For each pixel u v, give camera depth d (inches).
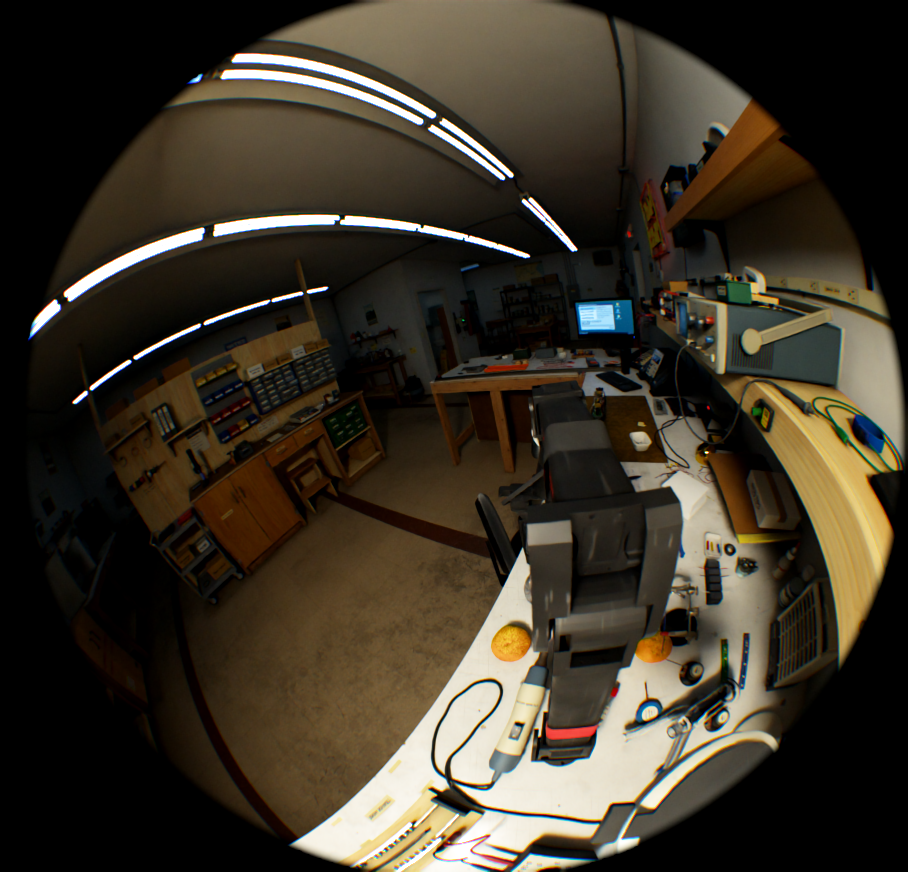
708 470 23.60
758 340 8.48
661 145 21.48
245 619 50.71
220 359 71.39
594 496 5.35
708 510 19.18
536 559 4.80
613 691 9.47
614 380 54.21
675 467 26.36
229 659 36.51
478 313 335.72
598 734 7.49
